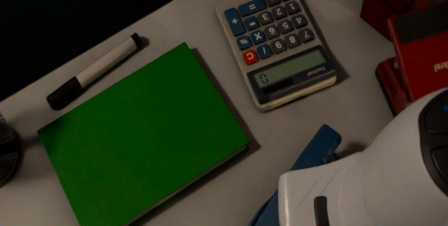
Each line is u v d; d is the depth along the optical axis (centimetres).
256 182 71.2
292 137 73.3
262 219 65.1
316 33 78.1
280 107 75.3
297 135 73.4
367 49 77.8
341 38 78.9
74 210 69.8
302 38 77.4
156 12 83.6
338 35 79.2
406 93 71.8
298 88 74.4
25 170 74.7
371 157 40.8
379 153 39.2
